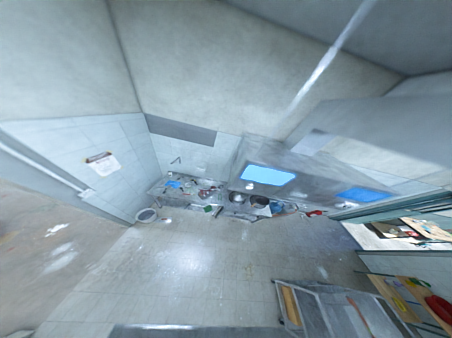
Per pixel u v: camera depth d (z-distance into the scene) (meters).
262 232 2.116
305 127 0.929
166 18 0.658
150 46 0.756
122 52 0.789
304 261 1.855
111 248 1.418
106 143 0.898
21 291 1.026
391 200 2.049
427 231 2.333
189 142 1.389
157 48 0.761
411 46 0.543
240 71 0.819
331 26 0.559
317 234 2.389
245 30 0.668
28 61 0.476
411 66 0.667
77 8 0.546
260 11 0.589
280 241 2.051
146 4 0.626
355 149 1.271
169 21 0.666
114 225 1.636
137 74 0.887
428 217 2.572
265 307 1.310
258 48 0.721
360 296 1.073
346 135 0.579
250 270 1.574
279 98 0.934
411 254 1.690
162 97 1.007
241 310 1.246
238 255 1.695
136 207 1.628
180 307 1.164
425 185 1.657
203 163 1.695
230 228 2.029
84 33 0.594
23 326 0.901
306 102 0.941
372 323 0.932
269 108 1.003
